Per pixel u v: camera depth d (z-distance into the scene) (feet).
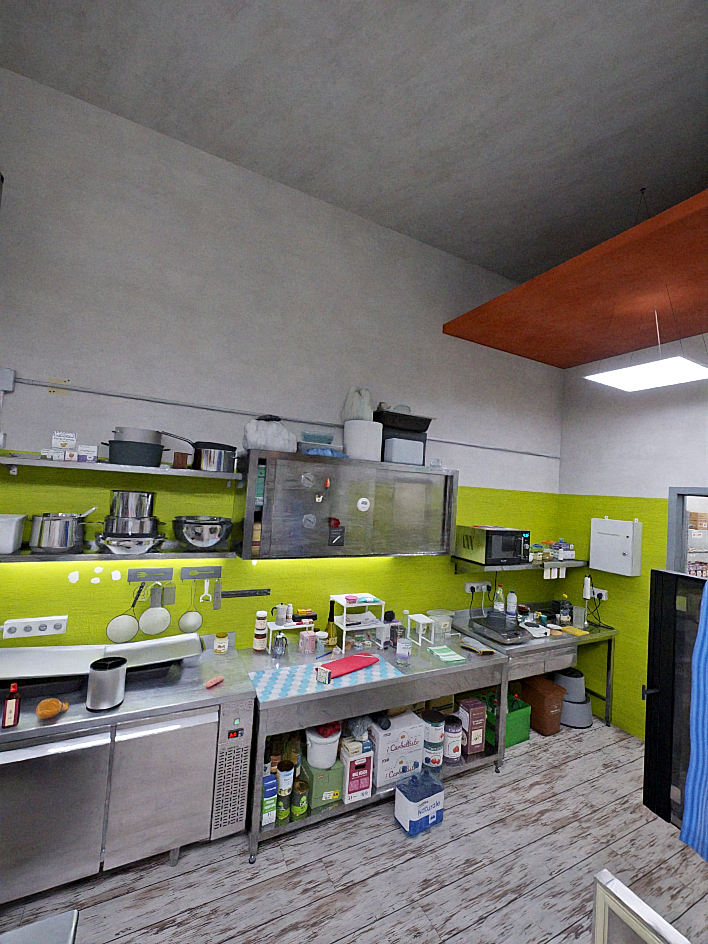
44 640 7.285
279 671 7.920
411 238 11.073
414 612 11.024
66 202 7.485
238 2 5.889
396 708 8.729
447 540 10.024
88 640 7.591
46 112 7.357
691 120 7.224
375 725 8.292
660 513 11.022
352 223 10.236
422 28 6.066
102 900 5.981
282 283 9.379
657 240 6.944
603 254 7.451
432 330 11.381
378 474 9.151
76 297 7.545
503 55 6.364
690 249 7.126
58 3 6.050
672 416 10.945
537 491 13.333
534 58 6.378
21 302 7.171
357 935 5.735
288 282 9.446
